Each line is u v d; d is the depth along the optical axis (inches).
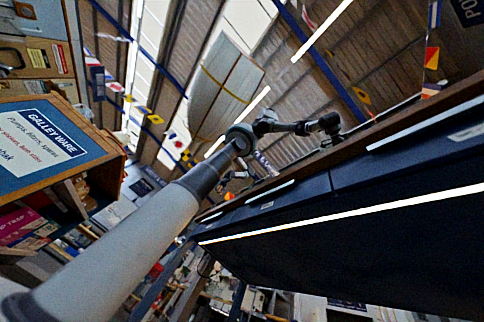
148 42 247.68
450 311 17.40
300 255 23.80
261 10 169.36
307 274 26.30
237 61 97.34
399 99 153.99
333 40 155.82
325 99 183.86
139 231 13.07
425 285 16.75
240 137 32.64
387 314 61.45
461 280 14.55
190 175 20.39
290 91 198.91
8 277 40.98
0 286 9.78
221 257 40.28
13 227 36.90
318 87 182.46
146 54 252.71
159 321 158.86
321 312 80.86
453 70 130.35
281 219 20.67
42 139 35.05
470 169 9.75
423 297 17.91
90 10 252.65
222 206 35.13
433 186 11.13
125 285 11.30
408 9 126.85
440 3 55.21
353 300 24.86
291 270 27.92
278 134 234.59
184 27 220.03
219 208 36.10
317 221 17.72
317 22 154.97
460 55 119.43
